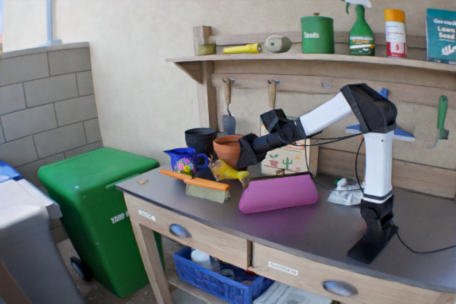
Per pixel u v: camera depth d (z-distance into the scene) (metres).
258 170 1.244
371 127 0.600
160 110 1.705
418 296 0.543
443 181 0.890
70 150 2.033
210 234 0.913
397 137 0.922
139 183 1.156
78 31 1.997
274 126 0.853
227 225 0.854
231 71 1.331
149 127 1.818
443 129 0.801
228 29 1.257
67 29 2.096
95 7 1.780
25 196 1.056
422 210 0.823
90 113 2.104
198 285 1.340
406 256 0.626
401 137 0.913
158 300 1.439
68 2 1.984
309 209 0.913
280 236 0.784
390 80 0.935
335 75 1.057
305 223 0.837
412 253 0.632
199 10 1.307
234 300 1.200
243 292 1.142
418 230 0.724
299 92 1.173
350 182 1.077
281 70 1.185
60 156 1.974
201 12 1.305
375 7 0.860
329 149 1.147
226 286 1.204
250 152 0.919
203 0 1.272
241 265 0.880
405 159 0.994
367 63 0.965
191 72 1.296
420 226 0.741
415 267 0.578
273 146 0.886
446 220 0.743
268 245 0.773
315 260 0.695
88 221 1.209
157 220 1.071
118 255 1.389
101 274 1.450
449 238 0.655
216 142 1.243
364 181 0.968
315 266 0.708
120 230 1.364
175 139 1.711
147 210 1.088
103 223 1.273
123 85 1.843
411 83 0.890
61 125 1.936
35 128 1.781
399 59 0.694
